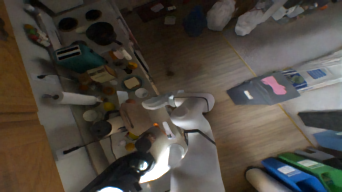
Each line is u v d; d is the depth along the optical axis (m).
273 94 0.980
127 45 0.802
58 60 0.603
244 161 1.403
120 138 0.689
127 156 0.626
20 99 0.236
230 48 1.683
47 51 0.731
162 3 1.926
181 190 0.124
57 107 0.582
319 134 1.332
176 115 0.206
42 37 0.695
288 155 1.317
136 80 0.708
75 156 0.530
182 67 1.698
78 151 0.552
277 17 1.648
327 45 1.562
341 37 1.564
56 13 0.916
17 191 0.170
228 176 1.389
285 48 1.608
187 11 1.865
